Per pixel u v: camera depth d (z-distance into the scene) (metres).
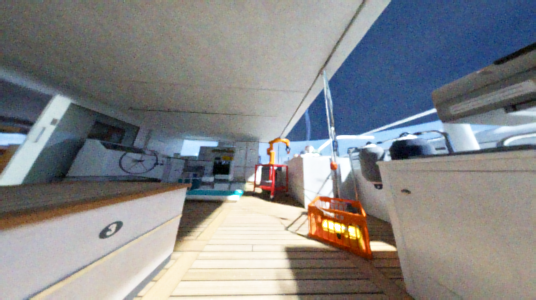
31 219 0.169
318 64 1.212
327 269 0.466
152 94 1.796
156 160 2.509
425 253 0.346
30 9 0.850
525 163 0.224
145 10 0.836
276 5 0.790
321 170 1.339
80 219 0.228
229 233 0.707
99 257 0.260
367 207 1.122
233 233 0.708
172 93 1.757
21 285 0.174
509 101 0.317
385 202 0.967
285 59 1.169
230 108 2.135
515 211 0.230
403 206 0.406
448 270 0.304
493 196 0.252
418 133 0.755
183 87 1.619
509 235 0.234
